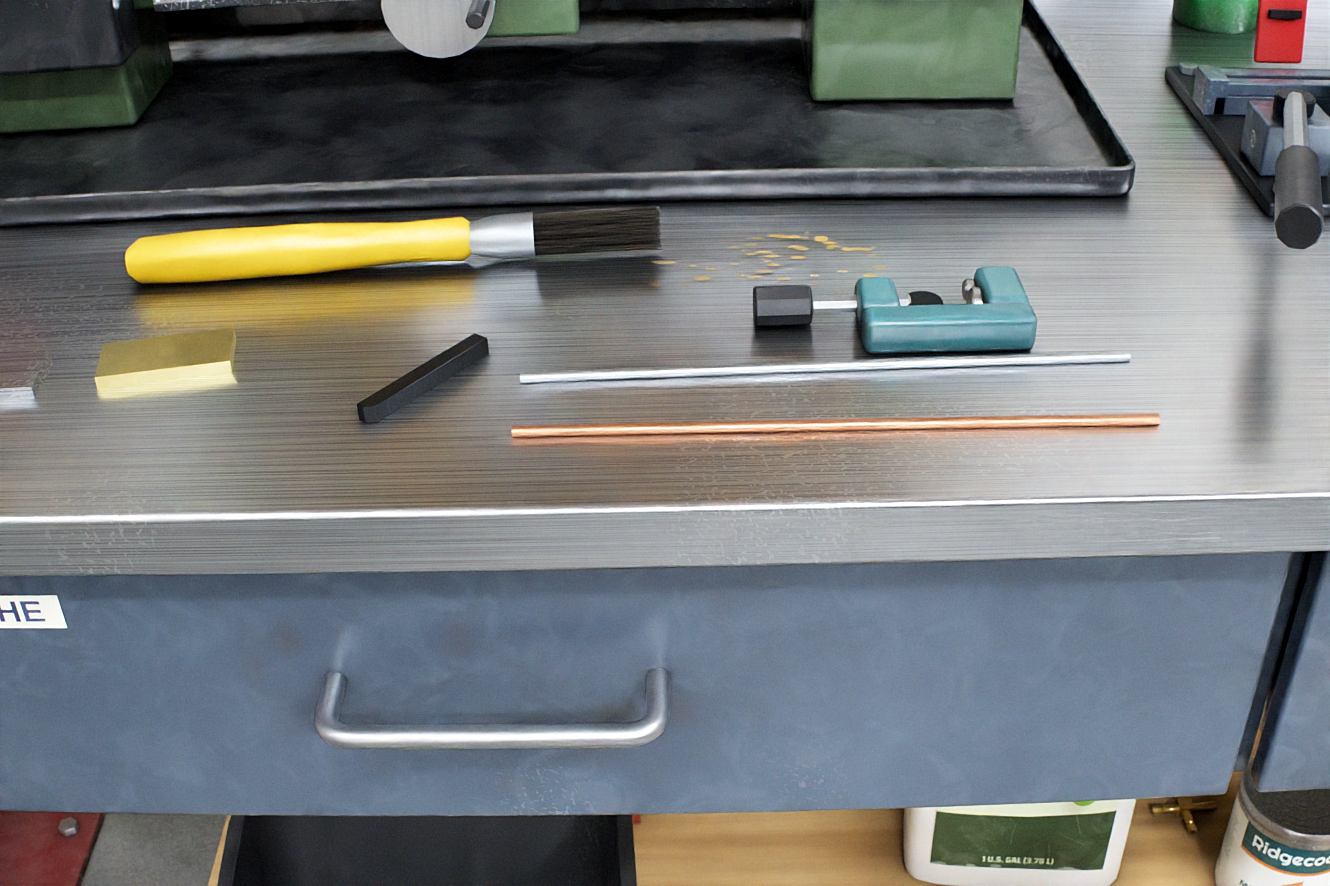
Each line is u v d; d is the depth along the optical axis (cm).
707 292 71.5
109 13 80.0
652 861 136.8
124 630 65.1
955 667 66.5
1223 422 62.0
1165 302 70.2
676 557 59.4
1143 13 103.9
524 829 130.1
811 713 68.0
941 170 78.2
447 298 71.6
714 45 97.9
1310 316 69.0
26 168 85.6
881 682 66.9
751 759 69.6
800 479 59.3
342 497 58.9
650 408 63.6
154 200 78.7
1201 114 87.1
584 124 87.6
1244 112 86.5
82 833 161.5
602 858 130.2
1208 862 134.4
